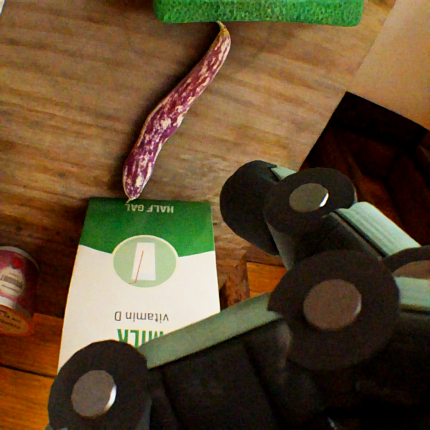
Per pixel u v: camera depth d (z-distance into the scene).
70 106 0.220
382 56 0.606
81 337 0.198
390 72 0.632
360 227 0.075
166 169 0.265
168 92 0.219
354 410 0.062
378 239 0.071
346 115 1.155
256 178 0.104
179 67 0.207
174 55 0.201
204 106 0.228
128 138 0.243
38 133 0.233
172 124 0.226
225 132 0.244
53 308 0.410
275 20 0.166
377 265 0.052
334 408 0.064
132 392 0.052
